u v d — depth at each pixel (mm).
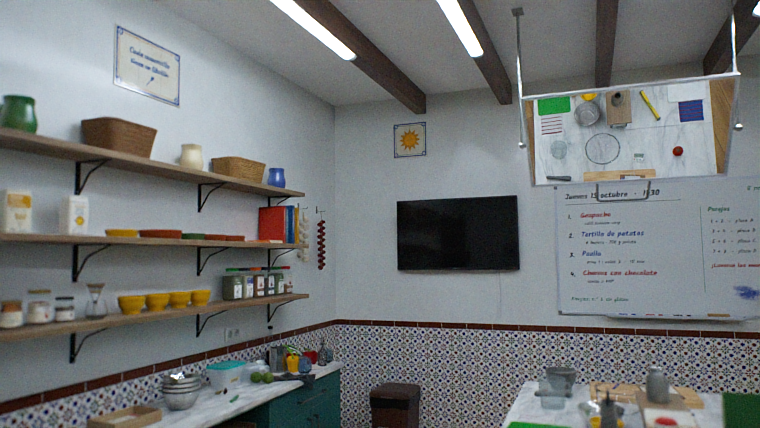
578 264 4038
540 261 4149
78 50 2423
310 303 4317
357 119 4789
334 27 2934
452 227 4336
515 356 4161
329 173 4729
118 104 2618
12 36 2144
